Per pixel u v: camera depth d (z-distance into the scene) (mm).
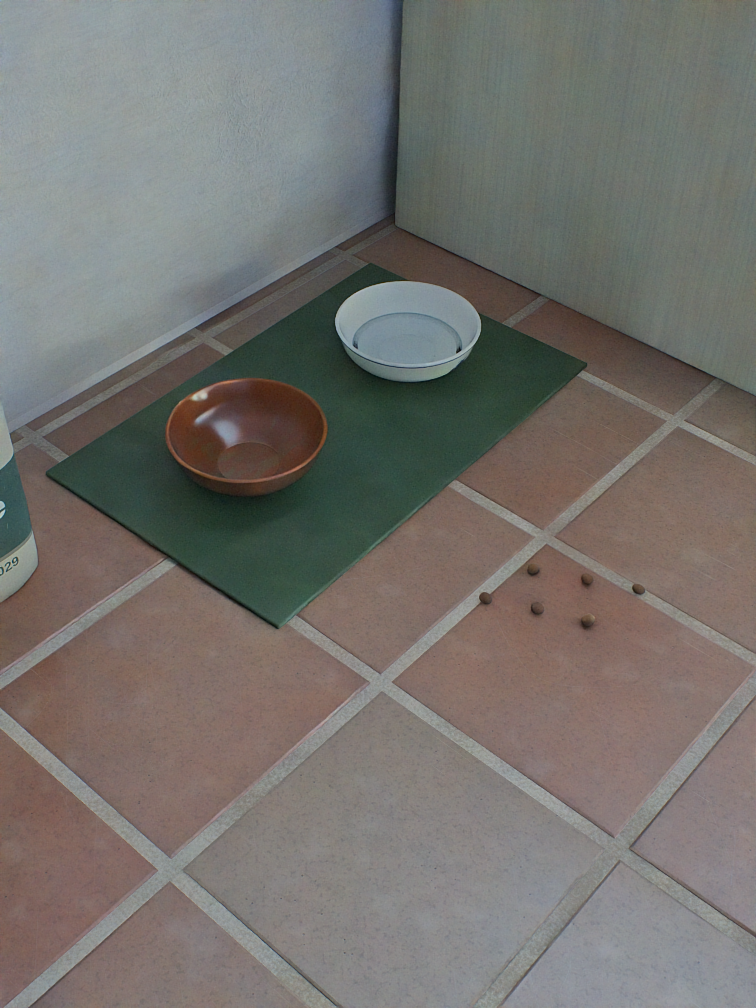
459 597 931
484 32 1109
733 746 838
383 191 1308
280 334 1162
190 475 963
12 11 871
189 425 1020
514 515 1000
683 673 883
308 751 829
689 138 1026
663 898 755
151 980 711
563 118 1100
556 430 1077
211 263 1155
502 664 885
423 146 1229
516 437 1068
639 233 1109
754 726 850
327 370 1123
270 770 817
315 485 1011
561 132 1109
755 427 1085
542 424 1082
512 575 949
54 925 734
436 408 1087
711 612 926
